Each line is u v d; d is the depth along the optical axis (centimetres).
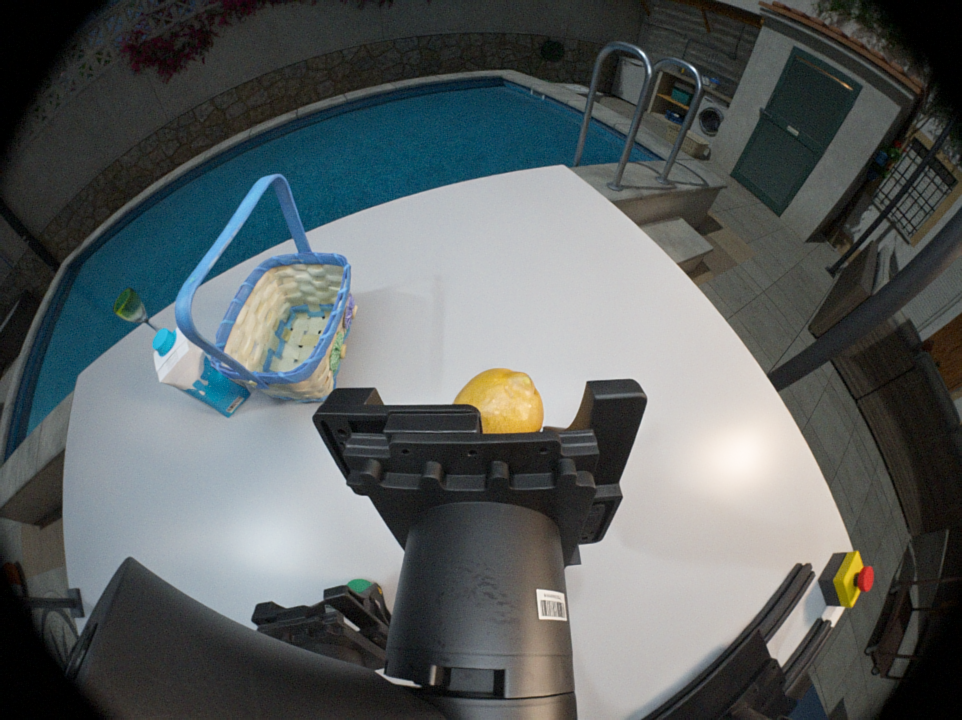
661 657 21.6
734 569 26.2
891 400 99.3
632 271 49.4
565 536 10.1
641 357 40.9
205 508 27.4
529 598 6.4
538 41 313.2
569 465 8.2
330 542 28.0
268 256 49.4
